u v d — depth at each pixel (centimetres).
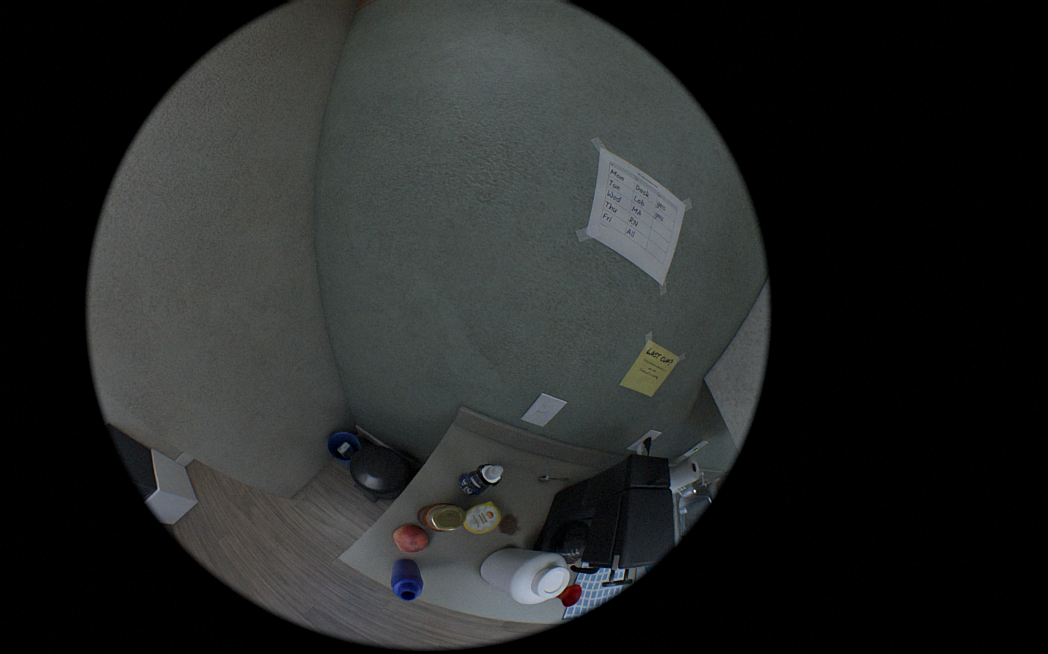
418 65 19.1
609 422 35.2
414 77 21.7
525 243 32.4
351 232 50.4
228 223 29.8
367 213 45.3
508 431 52.6
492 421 54.4
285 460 69.1
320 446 96.3
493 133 24.6
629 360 28.0
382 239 46.7
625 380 29.4
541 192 26.6
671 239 14.2
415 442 92.3
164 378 16.1
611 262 24.7
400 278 49.3
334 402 99.4
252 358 49.6
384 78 23.4
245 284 41.8
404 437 95.5
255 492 61.5
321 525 62.5
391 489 68.9
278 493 61.9
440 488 43.7
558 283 32.2
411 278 47.8
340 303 66.5
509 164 26.7
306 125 32.9
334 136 37.8
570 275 30.3
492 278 38.5
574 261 28.9
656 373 23.5
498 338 43.6
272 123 23.7
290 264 54.8
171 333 19.5
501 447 55.7
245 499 51.3
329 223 53.0
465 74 18.1
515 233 32.5
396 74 22.0
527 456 51.8
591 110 12.2
